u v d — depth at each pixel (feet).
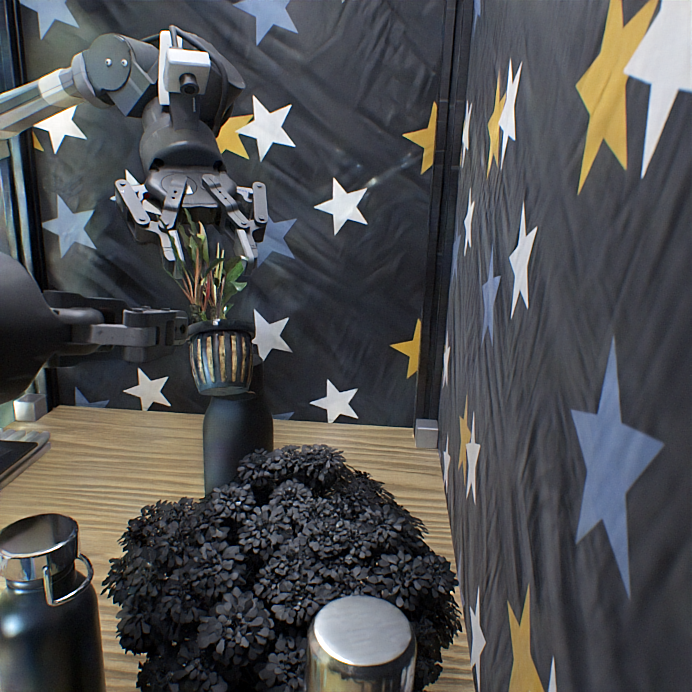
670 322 0.705
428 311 3.292
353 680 0.777
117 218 3.415
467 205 2.677
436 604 1.349
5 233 4.385
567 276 1.120
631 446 0.793
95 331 0.991
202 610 1.252
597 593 0.883
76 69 2.028
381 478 3.032
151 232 1.701
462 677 1.865
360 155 3.220
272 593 1.220
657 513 0.710
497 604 1.569
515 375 1.511
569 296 1.101
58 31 3.166
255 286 3.461
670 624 0.664
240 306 3.501
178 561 1.308
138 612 1.317
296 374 3.590
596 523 0.903
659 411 0.719
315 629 0.835
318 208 3.313
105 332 0.992
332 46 3.085
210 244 3.415
